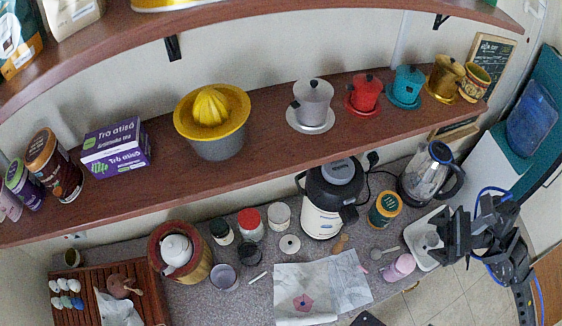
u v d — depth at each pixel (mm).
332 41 524
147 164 444
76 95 390
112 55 192
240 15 214
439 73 529
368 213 925
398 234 898
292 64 544
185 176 436
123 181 428
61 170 352
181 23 199
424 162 825
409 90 494
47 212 376
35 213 370
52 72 166
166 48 409
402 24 519
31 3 144
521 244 307
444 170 791
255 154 463
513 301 1245
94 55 182
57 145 342
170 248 699
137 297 695
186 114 432
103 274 726
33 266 723
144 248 859
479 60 710
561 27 615
